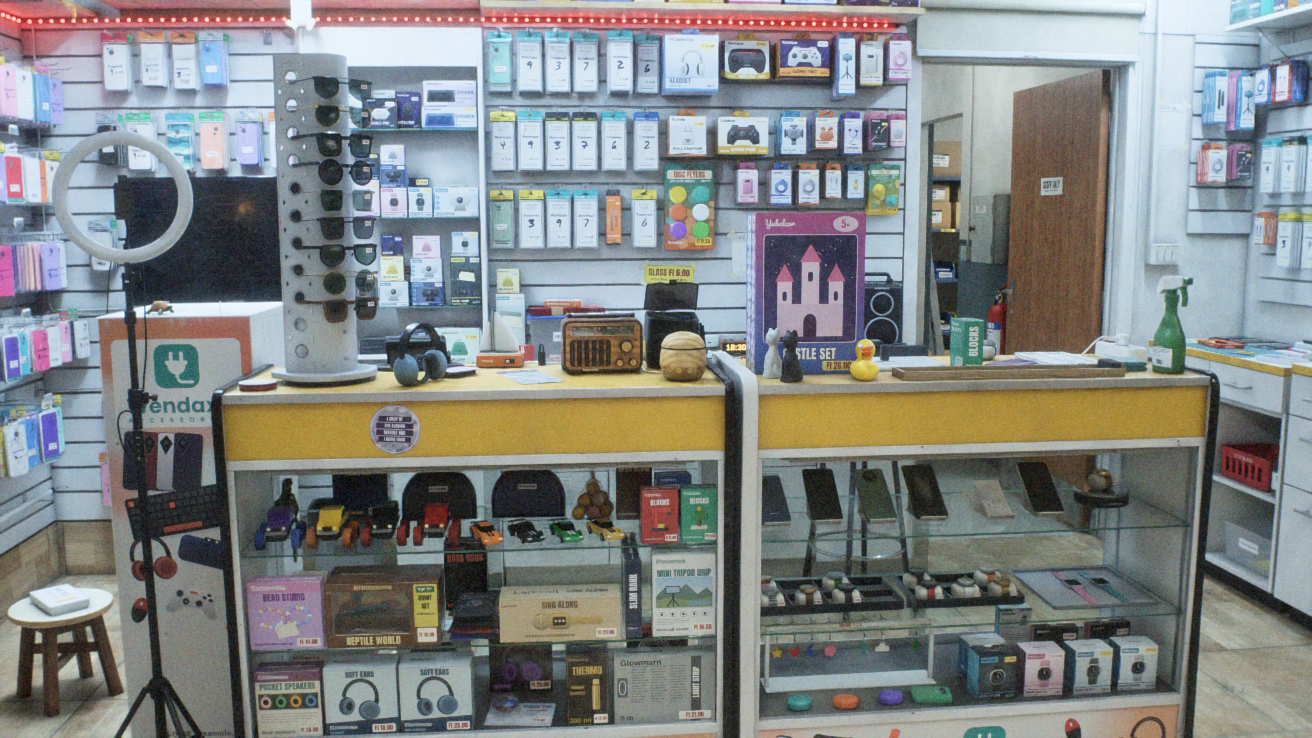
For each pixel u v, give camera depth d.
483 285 4.201
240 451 2.258
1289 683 3.276
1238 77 4.450
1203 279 4.674
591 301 4.409
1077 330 4.913
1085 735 2.537
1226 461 4.167
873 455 2.387
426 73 4.238
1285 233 4.302
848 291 2.485
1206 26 4.520
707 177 4.335
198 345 2.563
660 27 4.291
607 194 4.280
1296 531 3.679
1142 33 4.503
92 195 4.165
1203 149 4.552
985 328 6.351
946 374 2.408
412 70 4.231
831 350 2.501
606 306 4.418
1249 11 4.279
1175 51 4.527
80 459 4.294
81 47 4.088
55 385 4.246
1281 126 4.392
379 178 4.151
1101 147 4.677
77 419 4.272
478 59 4.086
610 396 2.311
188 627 2.650
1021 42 4.418
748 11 4.134
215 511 2.618
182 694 2.670
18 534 4.000
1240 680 3.308
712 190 4.344
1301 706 3.116
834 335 2.496
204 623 2.652
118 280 4.217
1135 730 2.549
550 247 4.337
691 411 2.340
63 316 4.112
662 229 4.399
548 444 2.320
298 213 4.046
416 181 4.221
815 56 4.229
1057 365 2.512
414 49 4.059
